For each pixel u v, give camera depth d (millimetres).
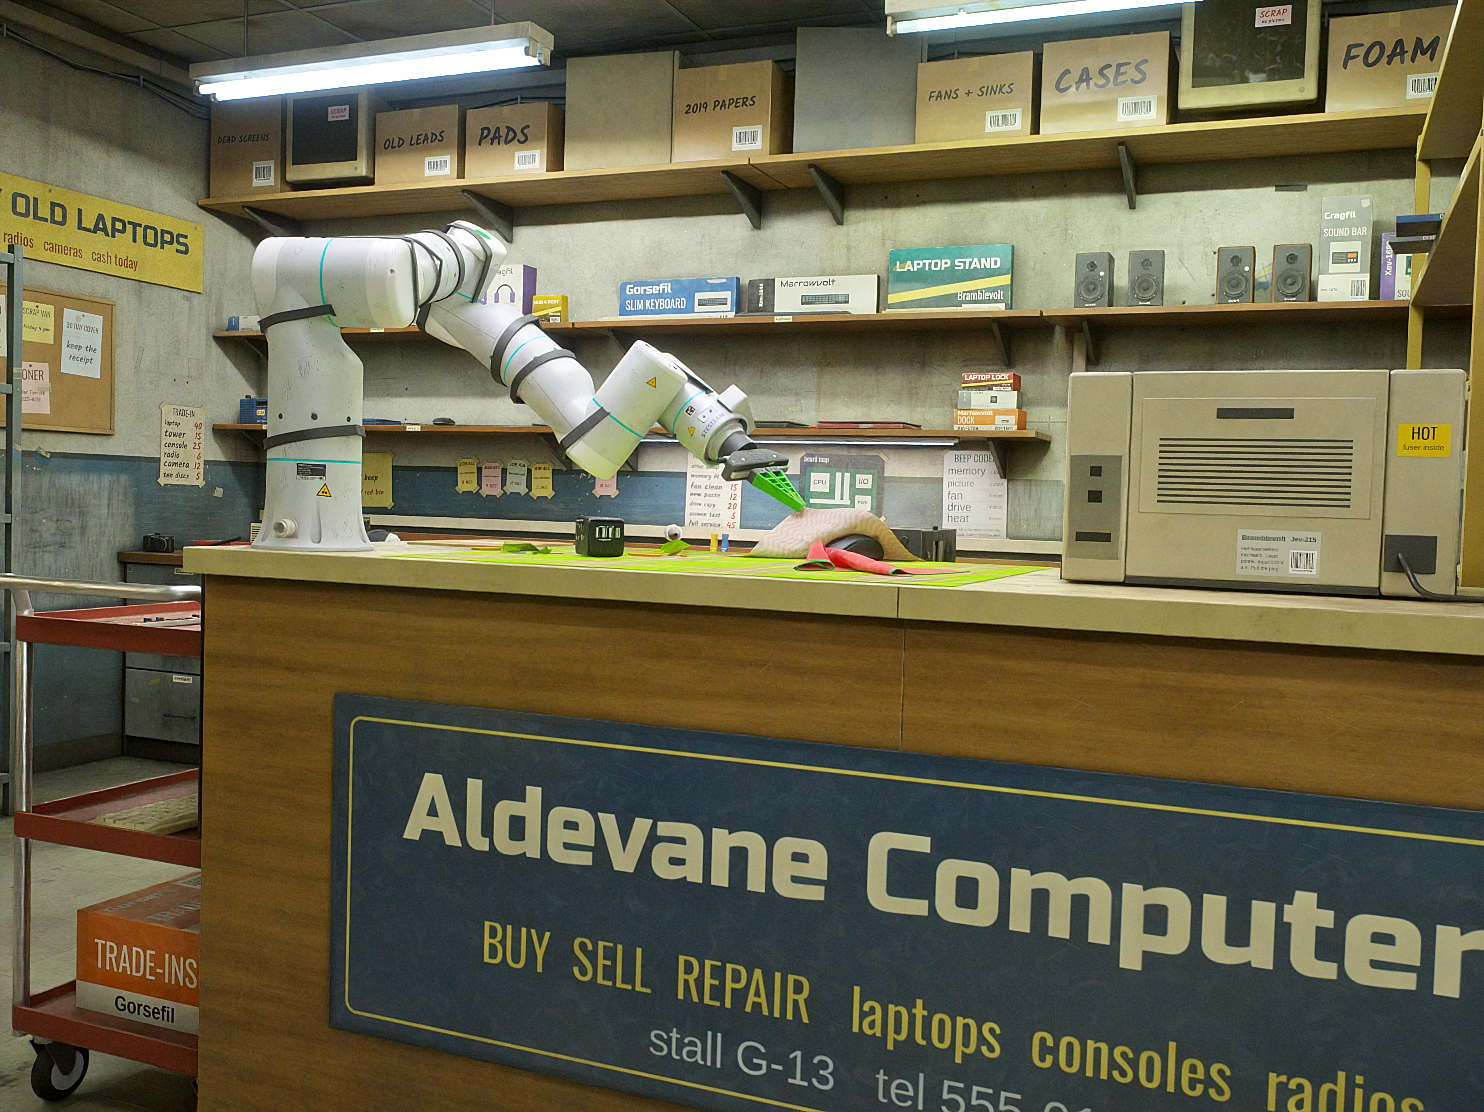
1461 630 1219
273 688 1791
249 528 5474
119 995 2142
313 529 1793
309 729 1770
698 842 1544
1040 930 1394
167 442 5061
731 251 4669
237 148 5077
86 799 2246
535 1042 1636
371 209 5114
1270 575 1476
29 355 4493
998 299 4261
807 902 1494
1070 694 1385
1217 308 3801
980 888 1418
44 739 4627
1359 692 1280
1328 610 1261
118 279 4828
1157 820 1346
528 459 5006
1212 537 1499
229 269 5315
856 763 1468
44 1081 2140
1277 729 1309
